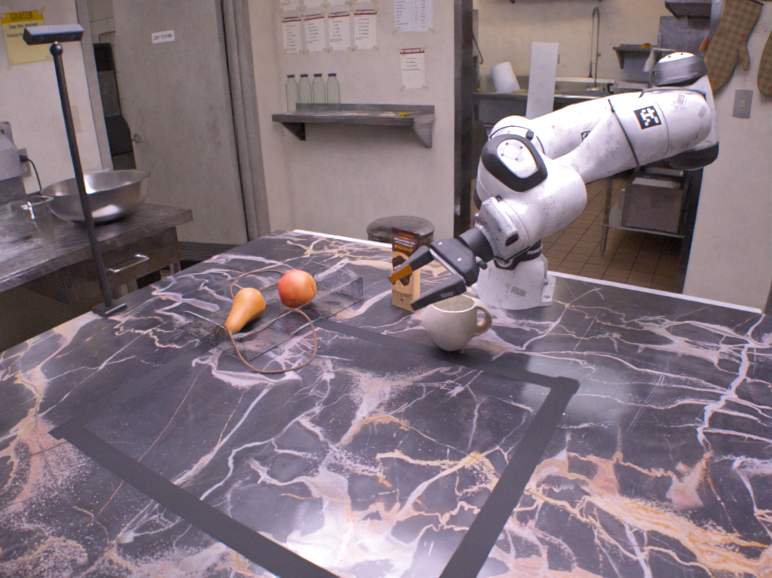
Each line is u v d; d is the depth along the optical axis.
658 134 0.836
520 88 7.073
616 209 4.196
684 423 0.795
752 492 0.651
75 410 0.876
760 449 0.725
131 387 0.940
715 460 0.714
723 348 0.989
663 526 0.618
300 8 2.911
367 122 2.722
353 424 0.835
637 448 0.752
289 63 3.087
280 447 0.789
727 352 0.975
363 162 3.083
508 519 0.649
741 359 0.949
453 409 0.861
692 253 2.356
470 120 2.780
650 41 6.102
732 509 0.629
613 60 6.408
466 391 0.905
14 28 1.841
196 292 1.319
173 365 1.007
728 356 0.962
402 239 1.137
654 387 0.887
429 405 0.874
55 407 0.884
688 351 0.987
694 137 0.853
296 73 3.088
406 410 0.864
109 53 3.808
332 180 3.240
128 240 1.826
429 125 2.768
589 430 0.796
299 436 0.812
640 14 6.041
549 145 0.995
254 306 1.121
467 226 2.996
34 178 2.053
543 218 0.825
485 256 0.834
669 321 1.099
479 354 1.012
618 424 0.805
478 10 7.015
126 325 1.166
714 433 0.767
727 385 0.877
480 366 0.974
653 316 1.123
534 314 1.153
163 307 1.246
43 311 2.192
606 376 0.926
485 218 0.808
